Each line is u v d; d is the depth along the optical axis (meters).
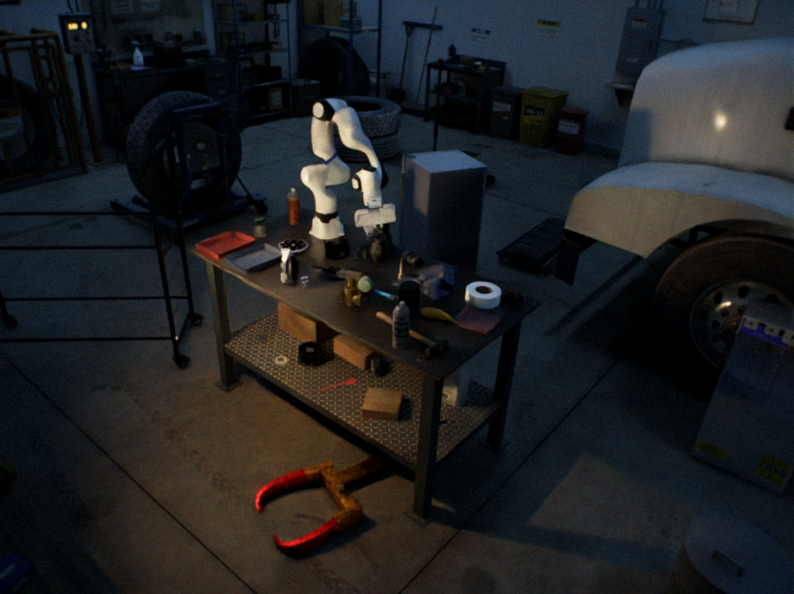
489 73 8.746
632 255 5.379
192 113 5.109
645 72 3.861
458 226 4.717
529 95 7.933
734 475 3.130
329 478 2.909
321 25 8.841
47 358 3.733
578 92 8.029
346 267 2.940
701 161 3.702
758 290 3.259
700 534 2.193
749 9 6.480
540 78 8.290
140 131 4.955
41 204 5.810
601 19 7.503
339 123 3.023
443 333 2.582
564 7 7.734
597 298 4.683
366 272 2.928
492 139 8.401
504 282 4.839
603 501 2.951
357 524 2.777
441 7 8.838
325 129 3.123
